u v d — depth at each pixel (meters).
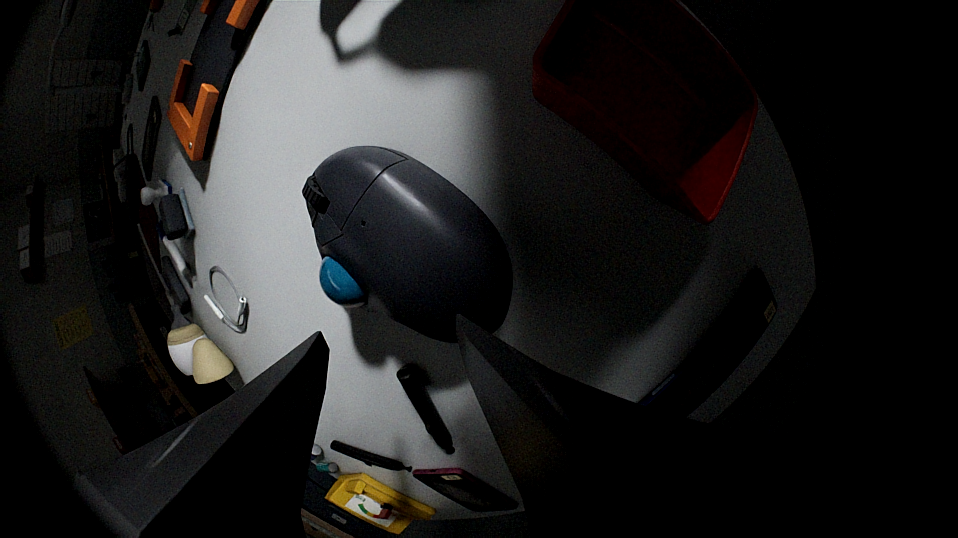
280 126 0.155
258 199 0.177
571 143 0.101
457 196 0.107
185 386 0.813
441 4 0.104
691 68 0.056
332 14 0.125
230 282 0.223
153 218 0.309
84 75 0.729
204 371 0.233
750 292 0.058
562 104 0.077
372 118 0.131
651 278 0.096
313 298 0.177
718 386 0.069
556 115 0.100
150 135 0.256
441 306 0.093
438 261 0.089
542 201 0.111
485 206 0.121
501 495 0.168
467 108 0.114
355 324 0.167
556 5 0.085
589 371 0.117
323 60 0.133
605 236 0.103
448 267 0.089
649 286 0.097
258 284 0.202
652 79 0.074
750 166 0.056
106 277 1.064
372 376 0.176
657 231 0.091
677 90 0.070
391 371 0.167
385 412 0.184
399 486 0.231
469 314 0.095
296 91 0.145
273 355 0.226
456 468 0.176
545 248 0.115
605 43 0.079
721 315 0.076
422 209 0.092
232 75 0.165
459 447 0.167
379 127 0.131
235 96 0.168
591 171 0.100
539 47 0.064
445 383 0.153
